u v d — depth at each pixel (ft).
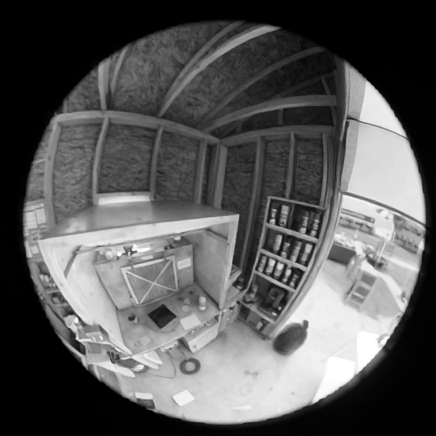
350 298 4.076
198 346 2.874
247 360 2.598
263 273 3.655
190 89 2.205
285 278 3.048
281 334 3.170
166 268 3.078
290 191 3.039
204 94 2.559
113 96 1.084
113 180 2.536
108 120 1.449
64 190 1.175
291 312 3.065
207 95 2.631
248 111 2.395
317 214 2.330
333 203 1.907
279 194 3.683
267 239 3.696
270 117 3.243
